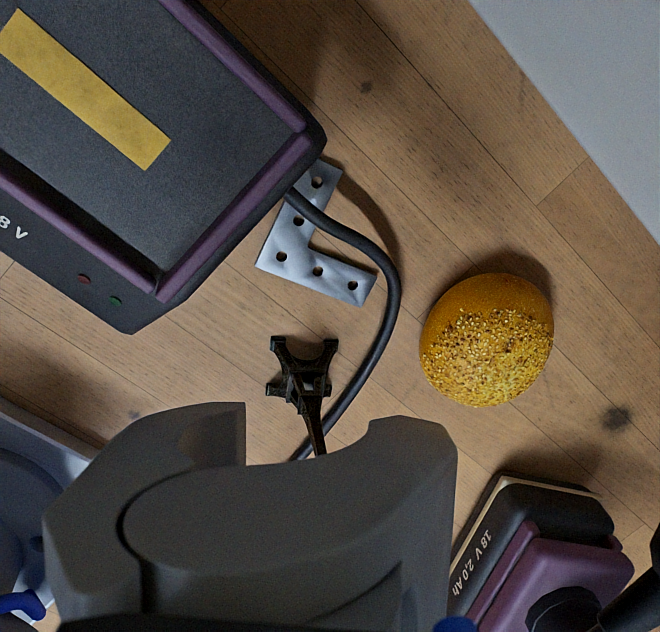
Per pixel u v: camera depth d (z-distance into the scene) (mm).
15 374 324
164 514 121
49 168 225
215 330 329
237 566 104
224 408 199
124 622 89
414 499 132
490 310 314
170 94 220
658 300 362
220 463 190
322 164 294
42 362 323
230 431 194
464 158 307
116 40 210
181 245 245
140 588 104
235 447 198
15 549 320
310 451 366
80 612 97
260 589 104
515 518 370
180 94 220
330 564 110
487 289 318
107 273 252
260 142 231
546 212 326
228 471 140
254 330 333
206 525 117
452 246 327
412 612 144
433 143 302
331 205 308
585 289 351
